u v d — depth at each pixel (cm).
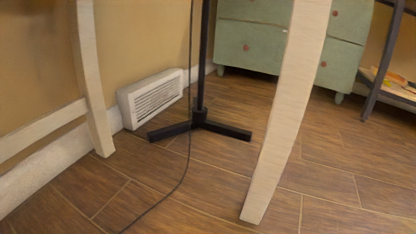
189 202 42.2
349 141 69.0
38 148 37.4
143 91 64.3
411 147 66.8
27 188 34.1
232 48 111.7
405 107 113.5
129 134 63.2
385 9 94.0
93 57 39.0
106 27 48.5
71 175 43.8
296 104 23.4
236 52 111.9
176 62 91.0
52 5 31.3
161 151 57.2
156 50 74.1
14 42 26.3
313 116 86.2
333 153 61.5
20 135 27.2
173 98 90.2
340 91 96.4
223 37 110.7
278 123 25.6
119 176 46.5
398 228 32.9
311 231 36.0
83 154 51.1
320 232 35.5
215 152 58.9
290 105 23.8
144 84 65.7
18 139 26.8
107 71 54.2
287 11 89.9
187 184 47.0
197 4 92.3
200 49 56.8
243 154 59.0
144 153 55.6
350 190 46.2
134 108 62.2
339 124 81.4
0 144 23.2
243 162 55.8
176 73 81.7
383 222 35.4
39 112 36.3
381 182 48.2
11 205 29.7
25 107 32.5
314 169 54.1
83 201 37.9
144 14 61.0
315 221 38.2
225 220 38.8
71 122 46.2
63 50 38.3
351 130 77.2
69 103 37.9
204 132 68.0
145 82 67.6
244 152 59.9
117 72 58.3
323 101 105.3
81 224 32.8
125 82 63.1
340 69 91.4
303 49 20.2
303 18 18.6
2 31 23.0
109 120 58.9
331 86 97.6
